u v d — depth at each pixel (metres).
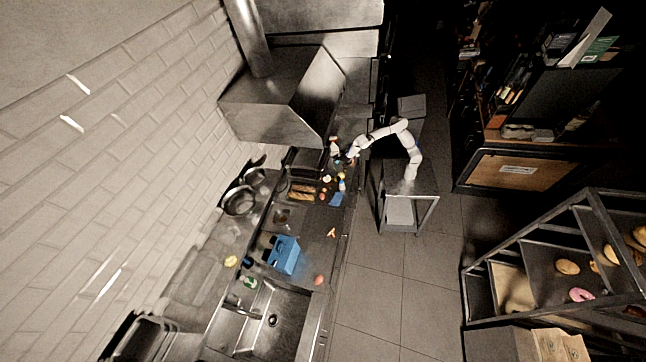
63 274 0.783
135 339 0.984
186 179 1.185
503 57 2.133
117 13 0.822
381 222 2.409
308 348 1.403
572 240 2.338
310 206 2.021
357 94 1.787
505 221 2.543
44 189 0.711
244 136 1.499
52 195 0.730
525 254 1.388
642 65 3.662
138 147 0.944
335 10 1.377
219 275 1.244
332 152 2.289
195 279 1.253
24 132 0.660
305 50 1.535
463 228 2.564
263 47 1.289
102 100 0.810
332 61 1.596
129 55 0.873
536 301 1.236
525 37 1.928
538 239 2.386
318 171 2.093
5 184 0.646
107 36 0.803
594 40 1.560
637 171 2.669
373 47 1.480
